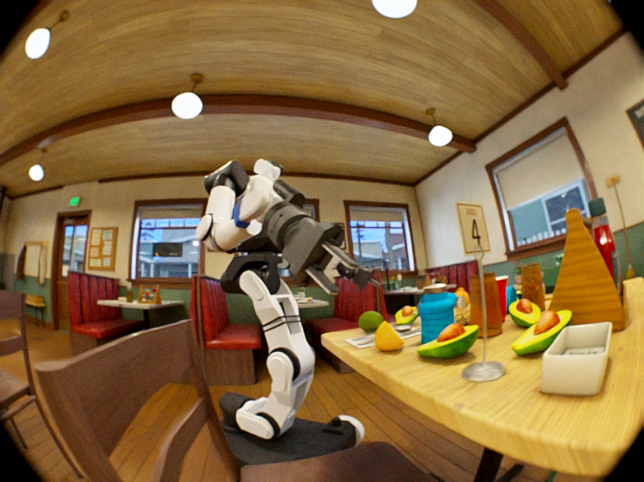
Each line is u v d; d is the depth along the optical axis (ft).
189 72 4.929
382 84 6.359
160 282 9.100
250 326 8.591
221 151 9.387
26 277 5.636
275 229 1.367
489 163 8.429
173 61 4.333
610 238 0.500
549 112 4.888
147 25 2.819
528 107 5.793
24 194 6.170
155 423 2.851
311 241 1.218
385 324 1.365
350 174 12.811
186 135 7.794
